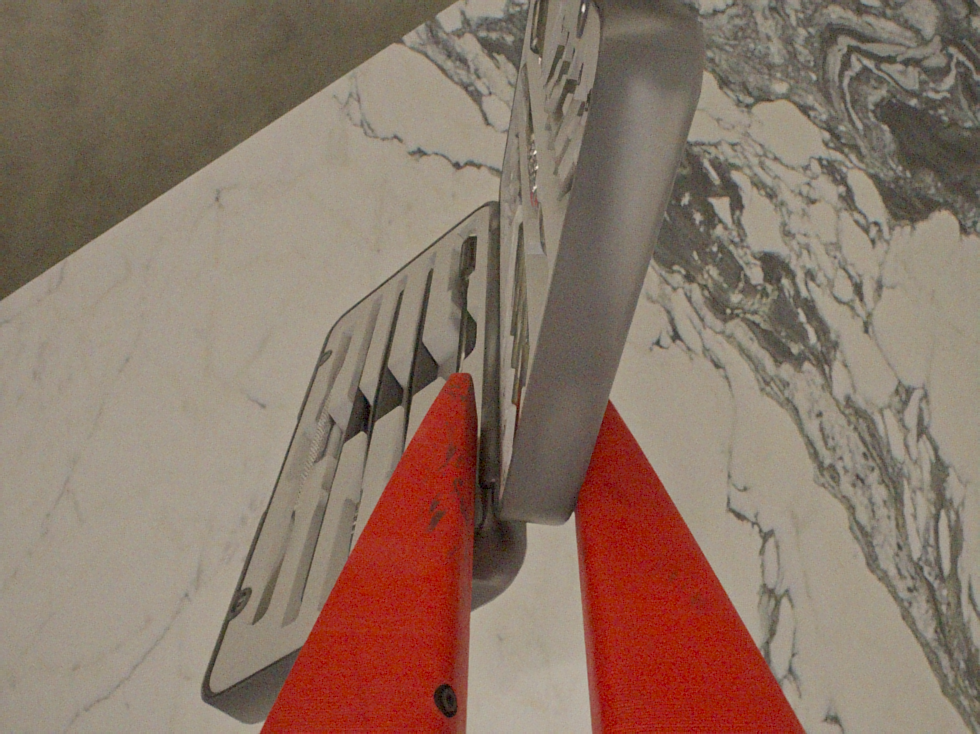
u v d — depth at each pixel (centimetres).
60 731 47.0
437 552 11.1
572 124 11.2
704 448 46.0
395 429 18.7
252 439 48.3
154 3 152.1
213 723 46.3
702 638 9.7
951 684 43.3
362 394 22.6
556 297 10.0
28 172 149.7
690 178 48.1
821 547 44.8
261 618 17.0
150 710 46.7
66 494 48.8
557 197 12.2
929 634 43.7
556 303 10.0
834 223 47.1
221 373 49.0
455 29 50.6
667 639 9.8
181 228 50.4
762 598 44.7
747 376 46.3
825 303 46.5
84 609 47.8
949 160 47.0
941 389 45.4
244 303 49.5
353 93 50.7
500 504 12.6
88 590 47.9
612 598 10.3
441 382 18.8
